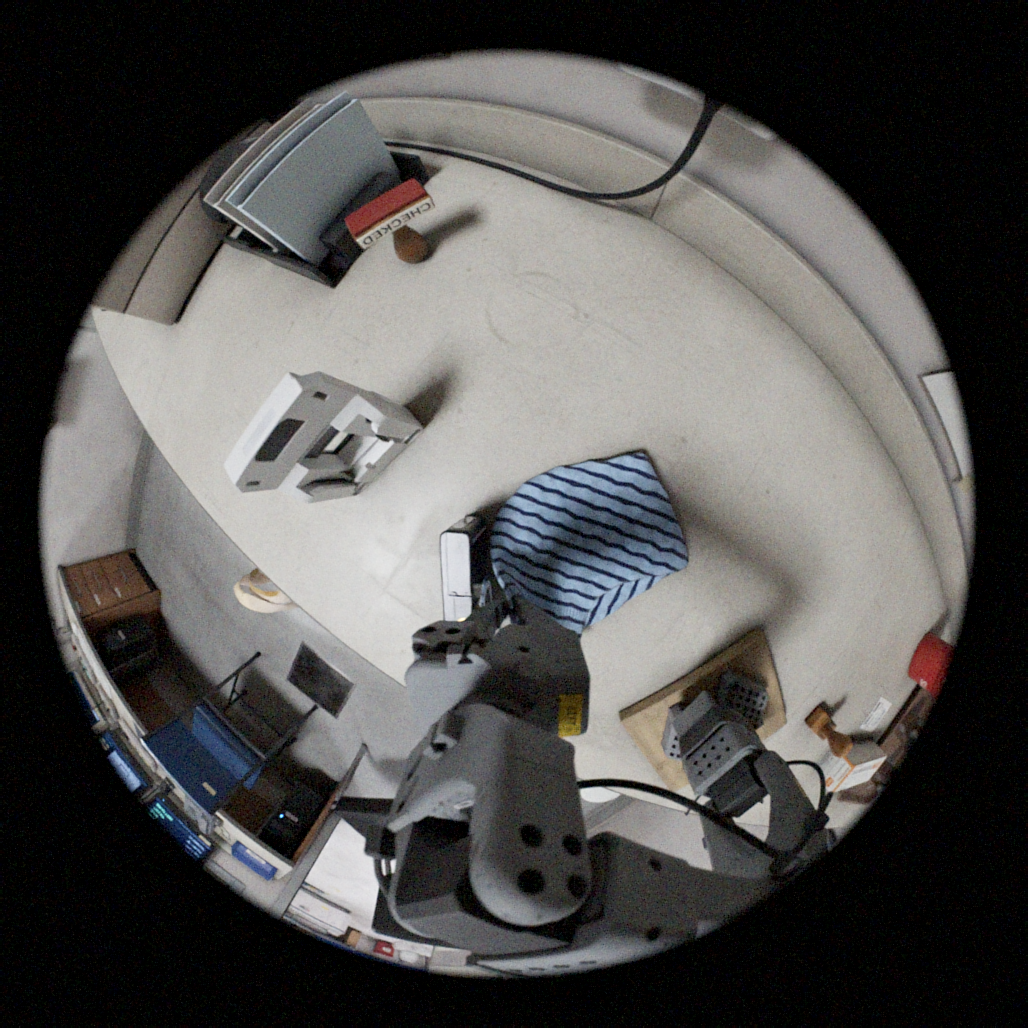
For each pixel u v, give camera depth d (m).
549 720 0.108
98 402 0.796
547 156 0.188
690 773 0.162
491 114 0.151
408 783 0.085
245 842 0.730
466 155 0.208
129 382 0.288
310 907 1.820
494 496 0.256
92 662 0.702
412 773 0.092
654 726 0.253
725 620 0.251
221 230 0.224
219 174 0.134
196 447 0.281
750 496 0.236
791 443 0.225
